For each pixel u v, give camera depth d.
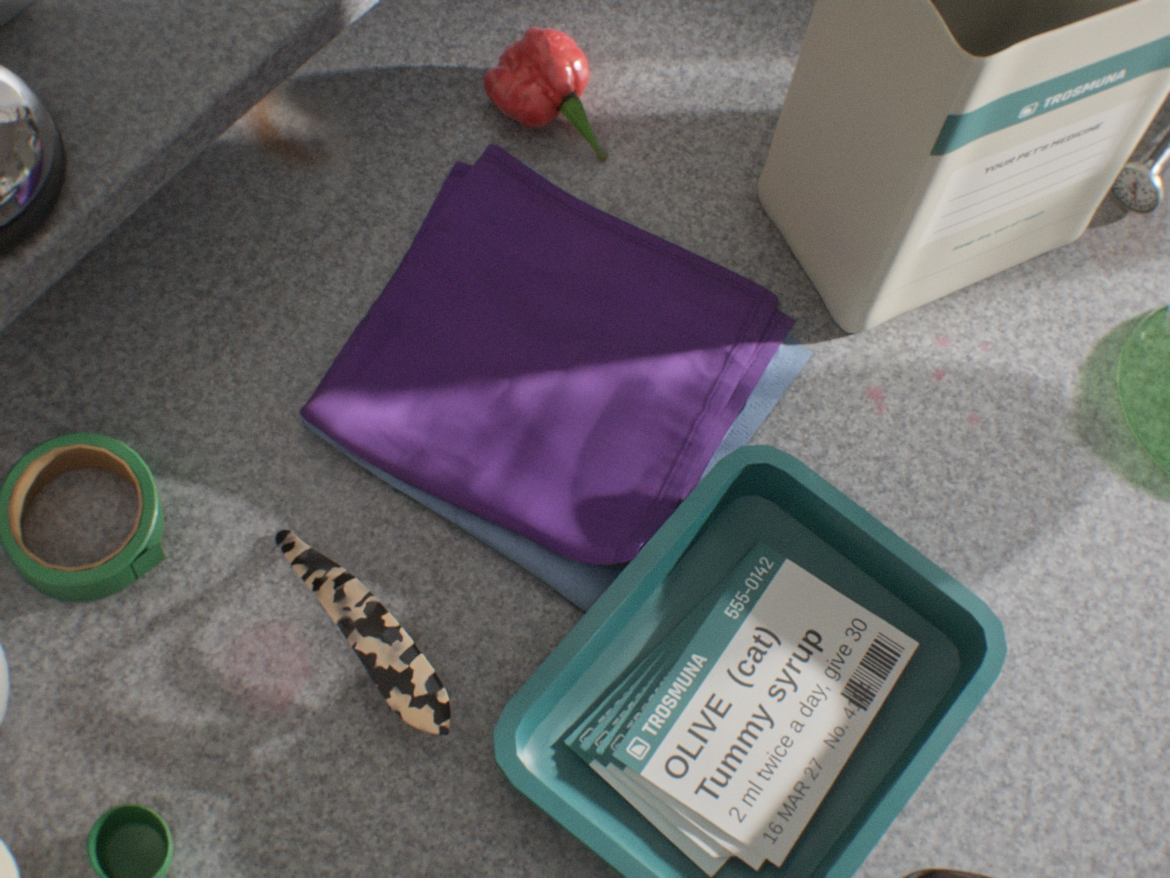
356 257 0.708
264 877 0.592
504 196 0.711
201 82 0.623
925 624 0.651
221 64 0.628
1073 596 0.667
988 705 0.644
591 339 0.691
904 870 0.613
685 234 0.727
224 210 0.713
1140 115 0.650
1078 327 0.724
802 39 0.781
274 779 0.609
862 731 0.625
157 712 0.616
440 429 0.667
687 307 0.701
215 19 0.637
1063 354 0.717
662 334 0.694
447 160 0.734
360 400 0.664
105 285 0.693
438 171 0.731
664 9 0.782
